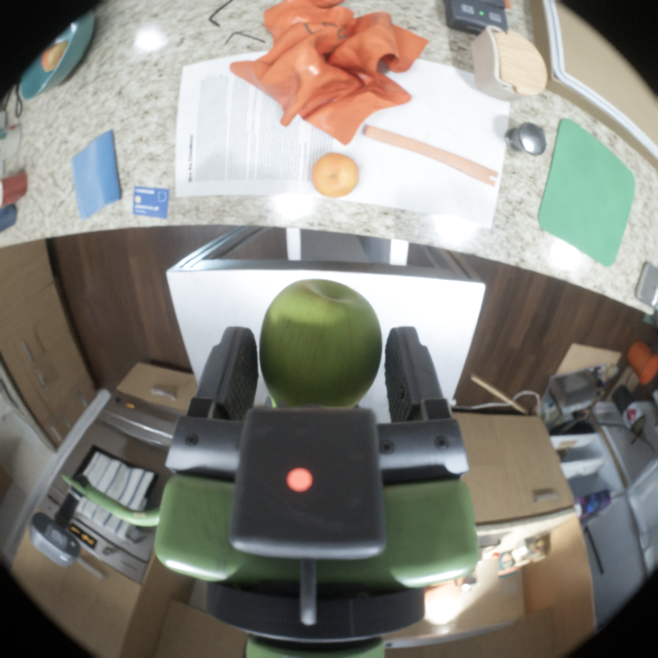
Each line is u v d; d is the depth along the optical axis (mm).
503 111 268
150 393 1565
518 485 1196
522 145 252
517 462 1329
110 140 323
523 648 503
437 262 530
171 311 1641
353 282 410
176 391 1618
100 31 171
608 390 1578
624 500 926
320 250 1097
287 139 338
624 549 675
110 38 194
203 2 189
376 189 366
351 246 1075
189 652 559
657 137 160
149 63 253
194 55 256
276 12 190
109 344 1895
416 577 53
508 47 163
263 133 335
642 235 292
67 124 294
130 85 273
